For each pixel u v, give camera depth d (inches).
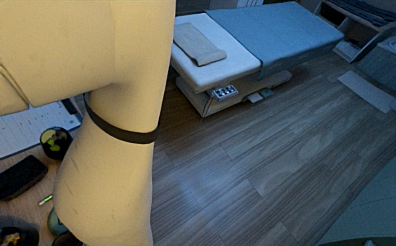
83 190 6.57
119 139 5.47
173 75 89.09
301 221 63.37
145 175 6.72
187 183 62.73
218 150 71.82
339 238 50.39
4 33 2.12
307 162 76.95
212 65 55.87
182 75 55.60
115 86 4.70
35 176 25.91
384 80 119.98
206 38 61.28
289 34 75.41
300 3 158.76
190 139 72.02
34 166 26.50
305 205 66.74
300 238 60.33
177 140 70.69
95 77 3.19
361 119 98.64
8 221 24.37
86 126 6.24
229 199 62.64
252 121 83.17
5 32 2.12
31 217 24.76
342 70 121.76
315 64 119.03
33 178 25.76
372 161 84.17
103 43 2.74
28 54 2.30
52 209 24.97
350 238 47.27
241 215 60.67
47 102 3.28
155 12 2.96
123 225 7.74
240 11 77.82
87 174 6.40
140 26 2.91
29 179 25.65
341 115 97.18
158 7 2.96
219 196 62.52
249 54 62.61
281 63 69.08
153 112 4.85
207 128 76.39
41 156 28.85
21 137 29.67
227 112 83.20
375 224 46.50
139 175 6.47
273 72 70.88
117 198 6.64
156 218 55.53
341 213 67.76
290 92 99.08
